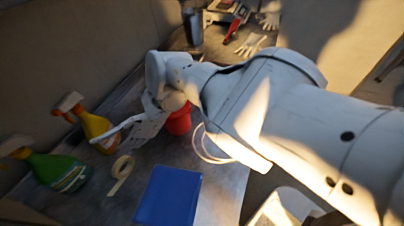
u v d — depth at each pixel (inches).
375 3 47.53
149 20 37.44
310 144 4.84
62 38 22.68
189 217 19.43
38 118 22.31
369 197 3.47
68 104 17.97
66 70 24.09
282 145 5.55
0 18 17.17
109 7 27.90
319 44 60.24
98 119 22.14
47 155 18.22
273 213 42.90
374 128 3.79
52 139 24.54
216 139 6.78
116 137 25.39
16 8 18.05
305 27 57.67
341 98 5.11
